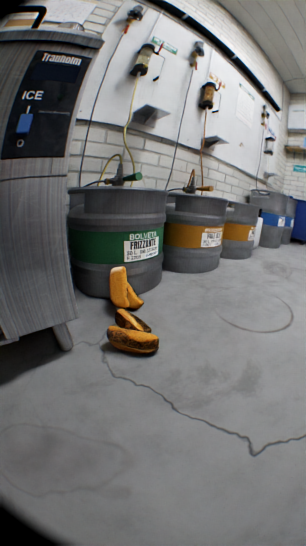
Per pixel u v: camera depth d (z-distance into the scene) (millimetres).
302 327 533
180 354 390
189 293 680
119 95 568
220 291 727
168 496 100
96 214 458
